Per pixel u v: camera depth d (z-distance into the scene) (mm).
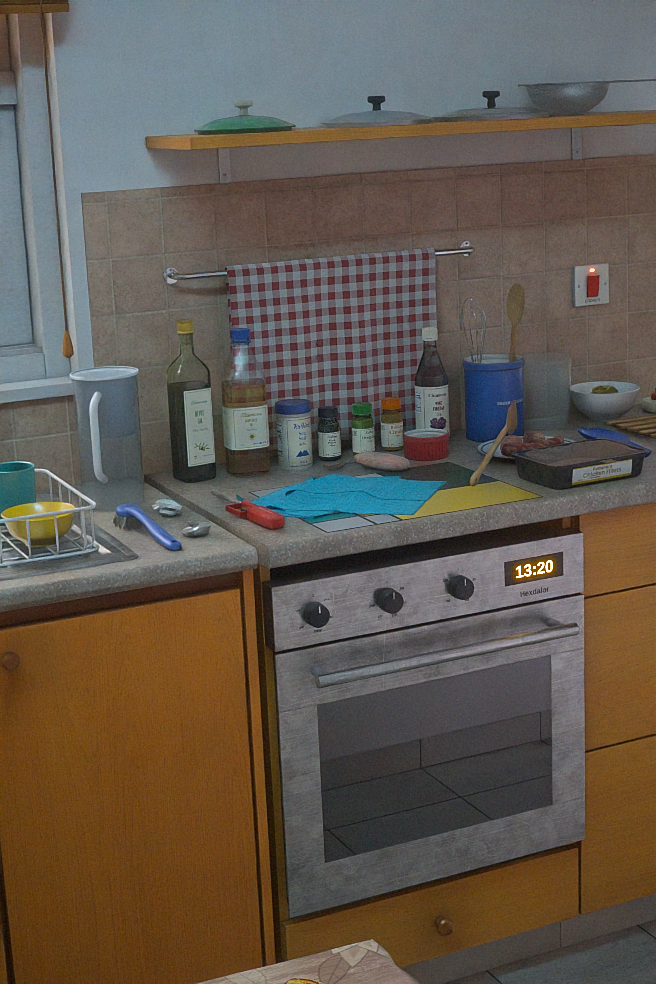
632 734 3047
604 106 3452
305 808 2749
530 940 3128
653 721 3062
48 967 2620
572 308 3505
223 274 3104
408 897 2901
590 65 3419
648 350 3611
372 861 2827
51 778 2559
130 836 2637
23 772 2537
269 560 2626
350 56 3185
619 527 2941
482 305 3409
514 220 3403
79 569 2540
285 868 2797
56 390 3039
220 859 2716
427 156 3298
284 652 2679
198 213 3107
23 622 2512
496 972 3088
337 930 2850
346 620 2712
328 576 2689
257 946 2780
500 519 2798
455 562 2781
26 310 3125
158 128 3050
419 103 3268
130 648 2574
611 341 3564
